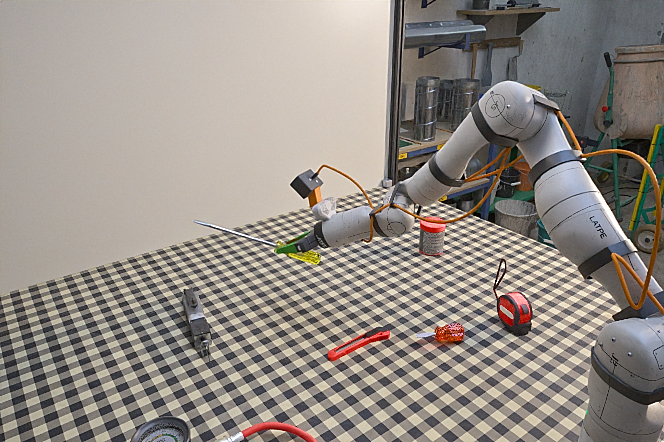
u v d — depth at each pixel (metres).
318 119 1.745
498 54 3.699
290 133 1.696
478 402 0.969
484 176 0.936
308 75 1.662
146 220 1.499
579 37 4.218
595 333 1.160
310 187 1.098
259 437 0.898
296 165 1.756
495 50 3.665
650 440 0.672
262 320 1.216
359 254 1.514
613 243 0.701
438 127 3.198
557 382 1.017
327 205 1.122
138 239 1.504
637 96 3.594
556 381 1.019
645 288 0.646
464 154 0.888
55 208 1.337
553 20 3.938
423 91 2.784
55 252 1.375
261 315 1.234
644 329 0.636
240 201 1.670
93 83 1.291
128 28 1.296
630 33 4.241
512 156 4.123
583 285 1.347
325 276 1.400
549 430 0.907
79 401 0.980
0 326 1.202
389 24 1.789
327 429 0.913
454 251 1.527
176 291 1.336
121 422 0.931
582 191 0.734
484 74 3.588
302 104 1.686
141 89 1.365
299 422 0.928
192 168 1.530
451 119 3.097
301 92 1.668
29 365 1.076
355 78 1.780
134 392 1.001
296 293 1.322
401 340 1.142
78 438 0.899
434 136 2.905
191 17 1.379
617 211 3.758
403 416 0.939
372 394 0.991
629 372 0.635
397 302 1.281
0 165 1.230
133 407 0.965
